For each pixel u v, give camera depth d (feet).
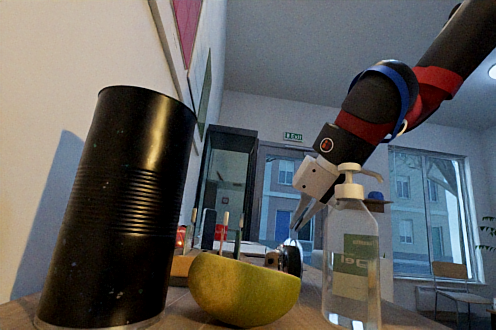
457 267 10.184
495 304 7.704
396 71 1.140
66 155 0.961
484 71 9.186
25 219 0.797
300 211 1.523
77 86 0.974
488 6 1.234
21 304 0.692
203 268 0.673
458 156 13.364
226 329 0.673
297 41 8.703
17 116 0.719
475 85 10.026
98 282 0.574
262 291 0.609
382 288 5.863
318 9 7.370
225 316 0.642
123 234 0.614
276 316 0.636
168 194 0.716
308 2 7.178
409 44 8.310
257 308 0.610
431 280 11.203
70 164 0.992
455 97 10.967
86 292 0.564
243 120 12.019
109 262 0.590
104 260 0.587
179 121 0.767
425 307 10.696
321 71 10.176
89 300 0.562
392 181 12.467
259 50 9.342
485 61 8.692
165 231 0.701
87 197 0.624
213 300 0.640
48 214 0.901
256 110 12.250
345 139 1.190
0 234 0.710
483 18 1.251
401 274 11.587
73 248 0.591
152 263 0.654
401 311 1.014
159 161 0.698
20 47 0.698
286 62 9.856
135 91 0.703
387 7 7.075
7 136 0.694
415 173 12.748
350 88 1.360
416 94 1.183
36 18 0.739
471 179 12.989
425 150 13.149
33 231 0.838
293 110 12.537
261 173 11.475
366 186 12.043
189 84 2.902
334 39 8.438
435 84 1.395
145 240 0.644
